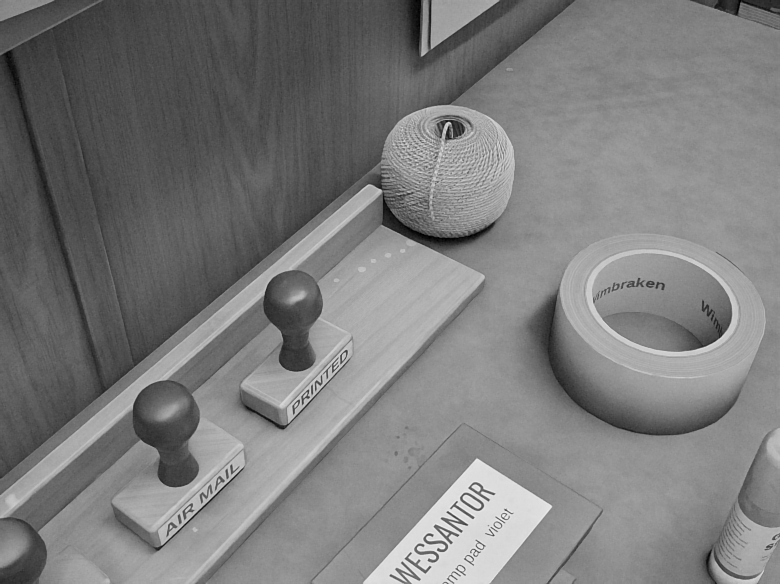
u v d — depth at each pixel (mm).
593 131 742
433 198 615
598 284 575
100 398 557
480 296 618
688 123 751
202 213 581
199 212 578
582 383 546
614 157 720
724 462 532
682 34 843
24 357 508
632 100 772
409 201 624
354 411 539
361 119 684
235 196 601
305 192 665
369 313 590
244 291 562
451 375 573
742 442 542
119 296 551
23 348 504
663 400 523
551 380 571
